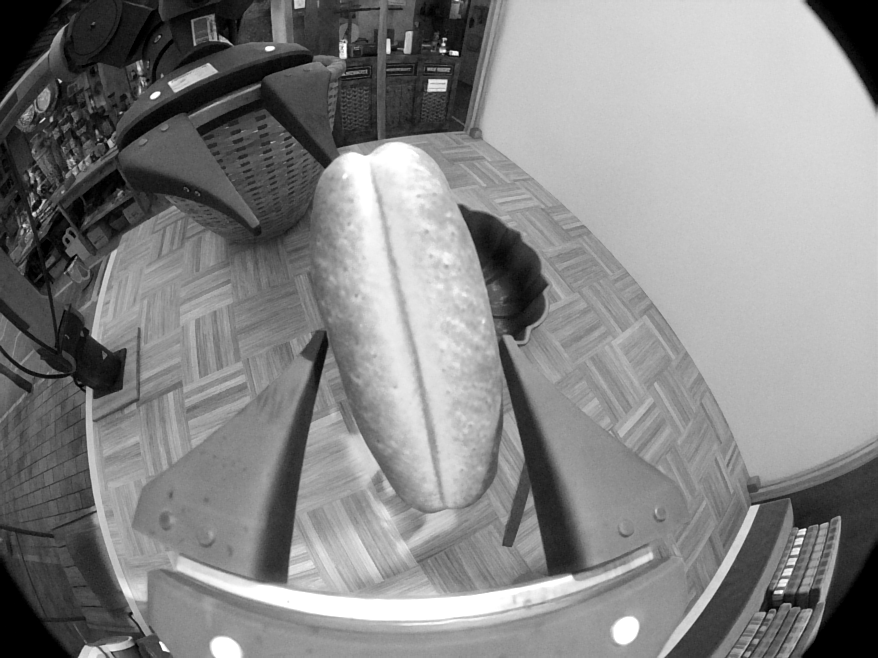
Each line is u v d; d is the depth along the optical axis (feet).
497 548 0.892
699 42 0.529
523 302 1.330
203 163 0.265
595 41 1.073
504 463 1.075
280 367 1.159
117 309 1.130
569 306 1.536
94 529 1.280
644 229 1.537
